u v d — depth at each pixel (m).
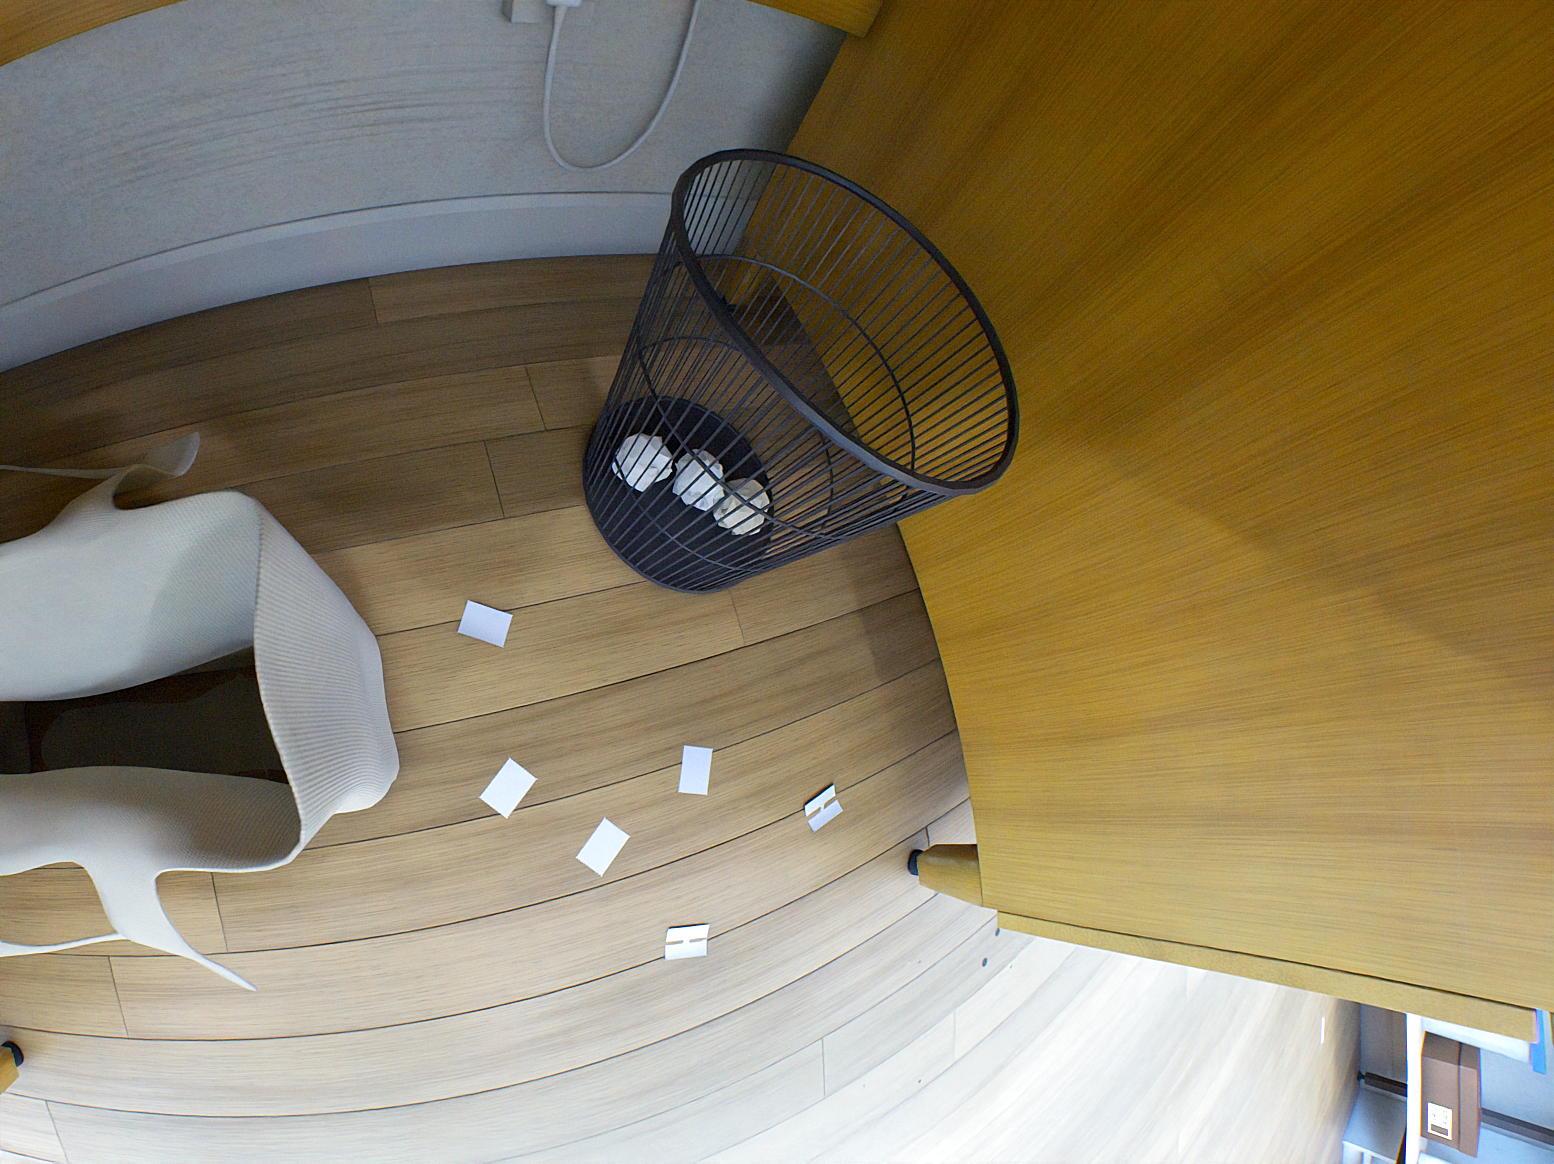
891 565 0.489
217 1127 0.323
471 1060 0.354
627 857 0.408
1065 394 0.206
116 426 0.528
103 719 0.436
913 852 0.393
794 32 0.319
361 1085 0.345
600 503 0.497
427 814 0.421
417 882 0.403
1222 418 0.101
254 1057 0.350
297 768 0.169
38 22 0.189
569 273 0.596
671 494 0.502
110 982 0.364
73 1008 0.352
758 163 0.483
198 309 0.573
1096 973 0.305
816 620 0.470
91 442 0.522
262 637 0.178
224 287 0.552
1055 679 0.238
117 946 0.375
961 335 0.280
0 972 0.355
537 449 0.520
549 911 0.395
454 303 0.576
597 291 0.588
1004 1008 0.319
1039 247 0.192
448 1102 0.340
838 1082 0.322
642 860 0.407
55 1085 0.322
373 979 0.377
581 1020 0.364
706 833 0.413
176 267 0.506
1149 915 0.130
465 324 0.567
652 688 0.452
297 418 0.529
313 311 0.572
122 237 0.457
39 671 0.250
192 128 0.372
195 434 0.356
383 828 0.417
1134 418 0.159
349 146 0.430
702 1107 0.328
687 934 0.385
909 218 0.290
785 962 0.371
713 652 0.461
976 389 0.280
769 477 0.517
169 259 0.495
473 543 0.491
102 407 0.536
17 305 0.479
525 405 0.536
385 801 0.423
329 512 0.498
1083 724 0.211
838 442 0.204
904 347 0.339
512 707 0.448
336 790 0.192
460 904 0.398
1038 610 0.252
